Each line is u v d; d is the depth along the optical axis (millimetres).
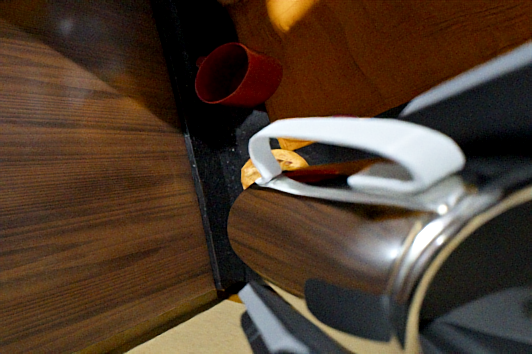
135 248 303
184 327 334
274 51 301
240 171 368
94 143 302
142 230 313
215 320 336
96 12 344
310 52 266
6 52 269
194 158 367
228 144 381
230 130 375
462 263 60
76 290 259
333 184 60
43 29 297
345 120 52
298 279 62
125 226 302
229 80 357
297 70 281
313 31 259
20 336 227
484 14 153
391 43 204
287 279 67
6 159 249
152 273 309
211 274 359
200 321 342
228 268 361
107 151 309
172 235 335
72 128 291
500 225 51
